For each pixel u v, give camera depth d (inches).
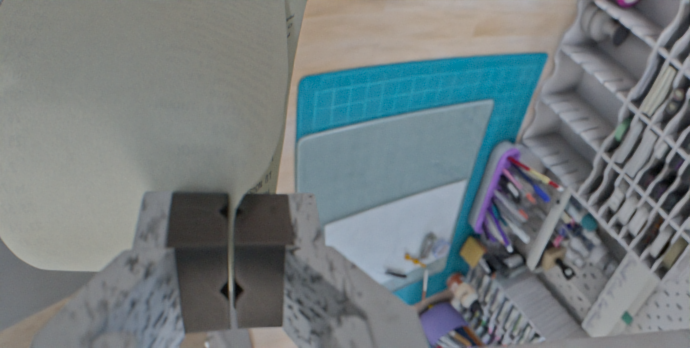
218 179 2.79
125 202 2.62
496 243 40.50
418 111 27.21
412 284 41.81
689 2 25.69
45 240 2.47
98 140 2.33
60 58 2.11
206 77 2.76
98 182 2.44
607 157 33.23
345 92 22.27
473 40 26.01
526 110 34.91
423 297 44.50
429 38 23.65
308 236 2.85
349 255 32.08
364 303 2.65
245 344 52.45
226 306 2.77
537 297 47.56
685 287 39.88
